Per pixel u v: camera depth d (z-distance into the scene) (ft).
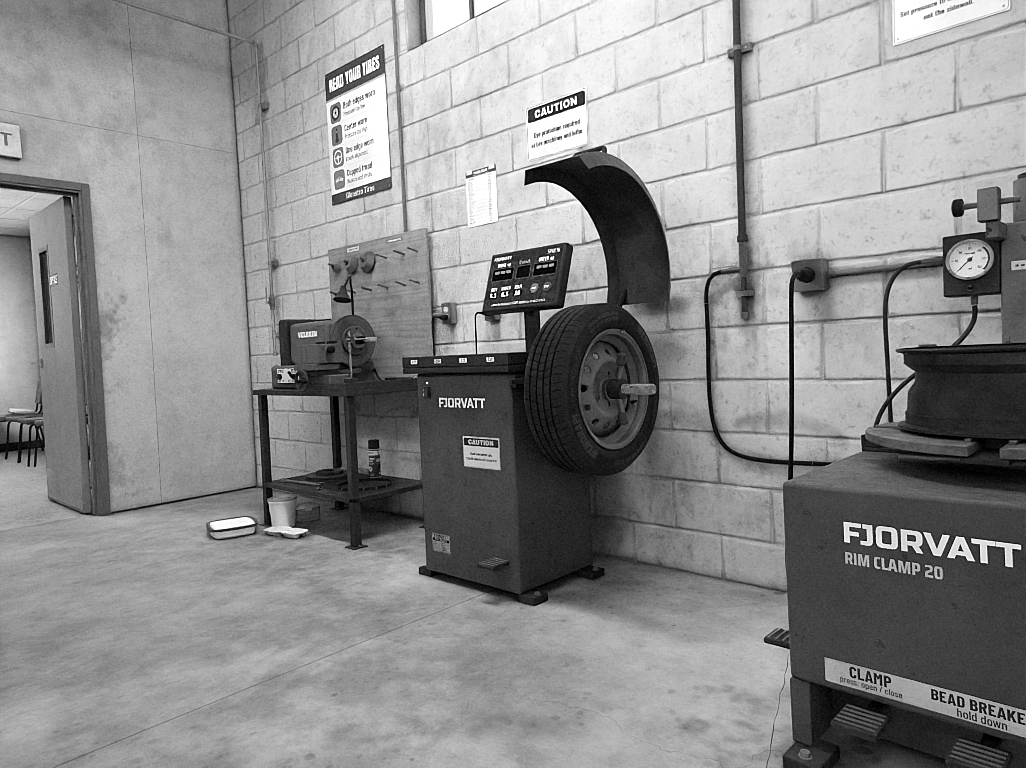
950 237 6.644
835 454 8.209
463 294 12.281
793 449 7.890
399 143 13.120
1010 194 6.996
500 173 11.539
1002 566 4.408
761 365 8.743
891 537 4.812
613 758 5.385
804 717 5.285
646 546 10.010
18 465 24.216
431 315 12.698
